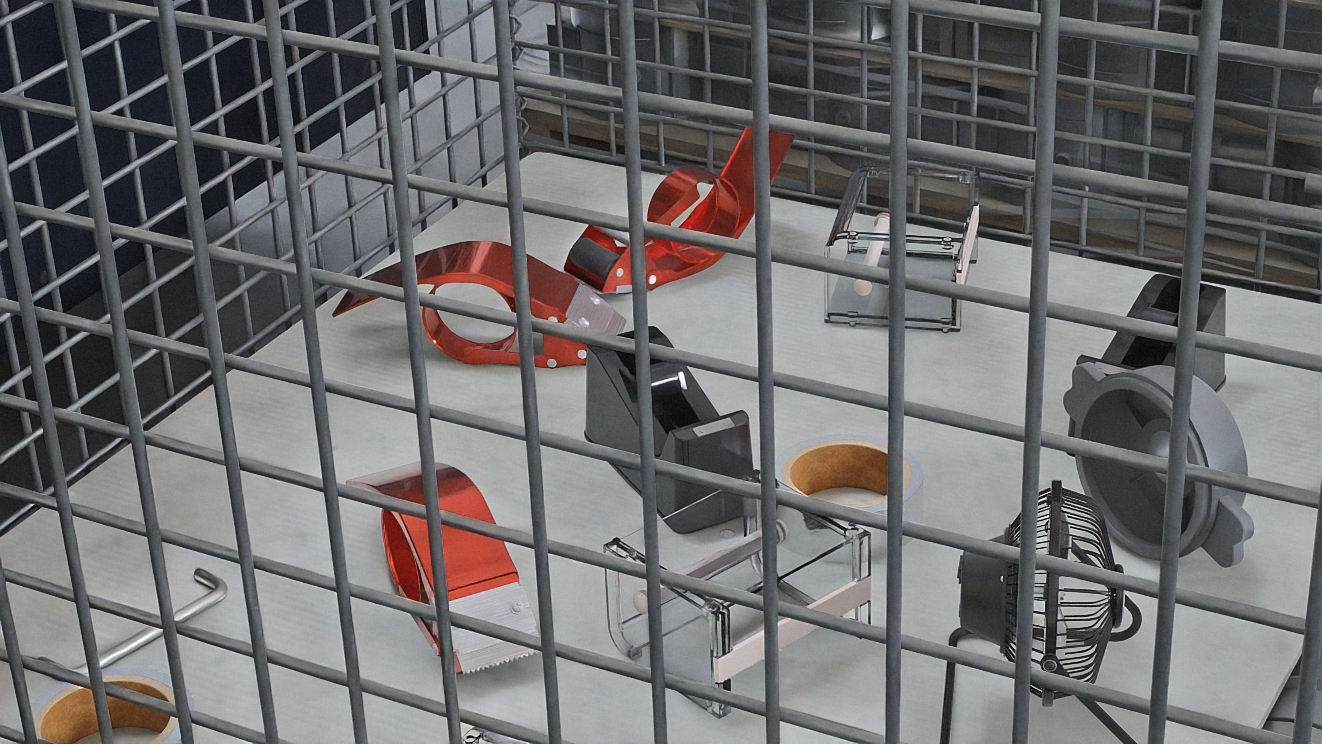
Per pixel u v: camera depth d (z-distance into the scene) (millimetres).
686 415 1734
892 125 792
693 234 859
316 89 2686
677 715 1506
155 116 2449
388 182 914
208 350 993
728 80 2131
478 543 1565
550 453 1782
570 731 1496
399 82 2831
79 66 957
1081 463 1658
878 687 1523
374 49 889
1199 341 781
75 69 957
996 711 1497
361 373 1896
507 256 1893
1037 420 818
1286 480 1712
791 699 1516
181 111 941
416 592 1629
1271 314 1923
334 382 978
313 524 1711
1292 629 814
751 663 1500
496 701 1525
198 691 1546
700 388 1734
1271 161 1932
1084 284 1979
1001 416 1803
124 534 1709
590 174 2199
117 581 1658
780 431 1796
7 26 1639
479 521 976
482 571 1553
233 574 1660
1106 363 1713
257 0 2559
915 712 1499
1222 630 1561
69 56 955
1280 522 1666
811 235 2075
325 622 1607
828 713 1502
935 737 1477
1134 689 1511
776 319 1947
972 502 1703
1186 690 1508
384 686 1048
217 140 947
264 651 1067
